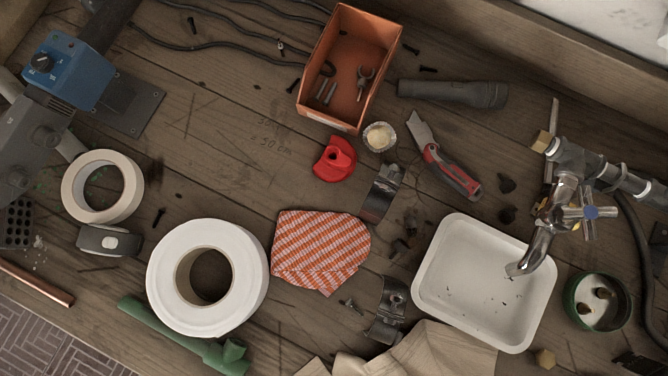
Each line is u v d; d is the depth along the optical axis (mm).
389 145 588
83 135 605
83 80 483
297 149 600
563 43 536
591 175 434
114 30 502
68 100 478
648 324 533
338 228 568
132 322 553
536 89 618
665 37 423
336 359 537
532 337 516
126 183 565
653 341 547
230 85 620
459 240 572
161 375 540
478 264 566
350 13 576
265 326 552
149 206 584
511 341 524
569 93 617
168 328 531
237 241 520
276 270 541
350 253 557
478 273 563
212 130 606
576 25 526
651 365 494
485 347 542
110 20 495
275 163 596
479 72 623
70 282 564
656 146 600
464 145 601
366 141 590
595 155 431
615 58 520
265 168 595
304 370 538
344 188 589
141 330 551
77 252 572
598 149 600
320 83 617
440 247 567
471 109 612
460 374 521
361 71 621
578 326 551
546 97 615
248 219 580
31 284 549
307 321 554
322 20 641
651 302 540
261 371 541
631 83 544
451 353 538
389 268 567
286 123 608
